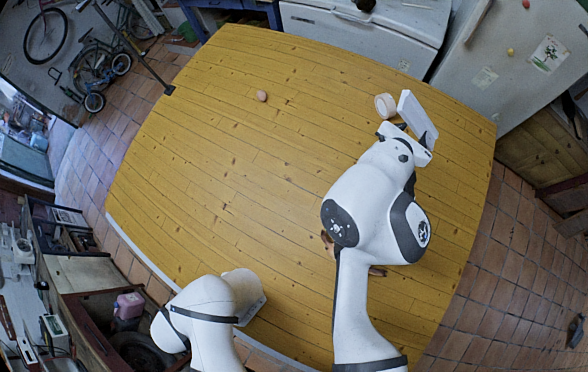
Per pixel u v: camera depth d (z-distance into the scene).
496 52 0.645
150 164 0.799
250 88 0.875
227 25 1.007
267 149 0.802
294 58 0.913
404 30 0.820
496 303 1.254
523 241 1.365
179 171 0.788
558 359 0.944
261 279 0.689
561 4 0.248
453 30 0.877
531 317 1.176
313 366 0.607
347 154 0.792
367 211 0.256
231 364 0.283
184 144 0.817
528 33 0.462
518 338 1.137
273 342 0.631
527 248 1.348
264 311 0.661
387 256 0.286
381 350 0.239
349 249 0.356
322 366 0.607
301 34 1.142
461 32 0.679
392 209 0.276
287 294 0.676
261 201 0.754
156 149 0.816
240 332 0.641
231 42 0.962
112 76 1.690
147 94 1.784
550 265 1.284
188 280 0.683
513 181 1.496
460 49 0.753
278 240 0.721
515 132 1.117
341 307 0.323
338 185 0.281
